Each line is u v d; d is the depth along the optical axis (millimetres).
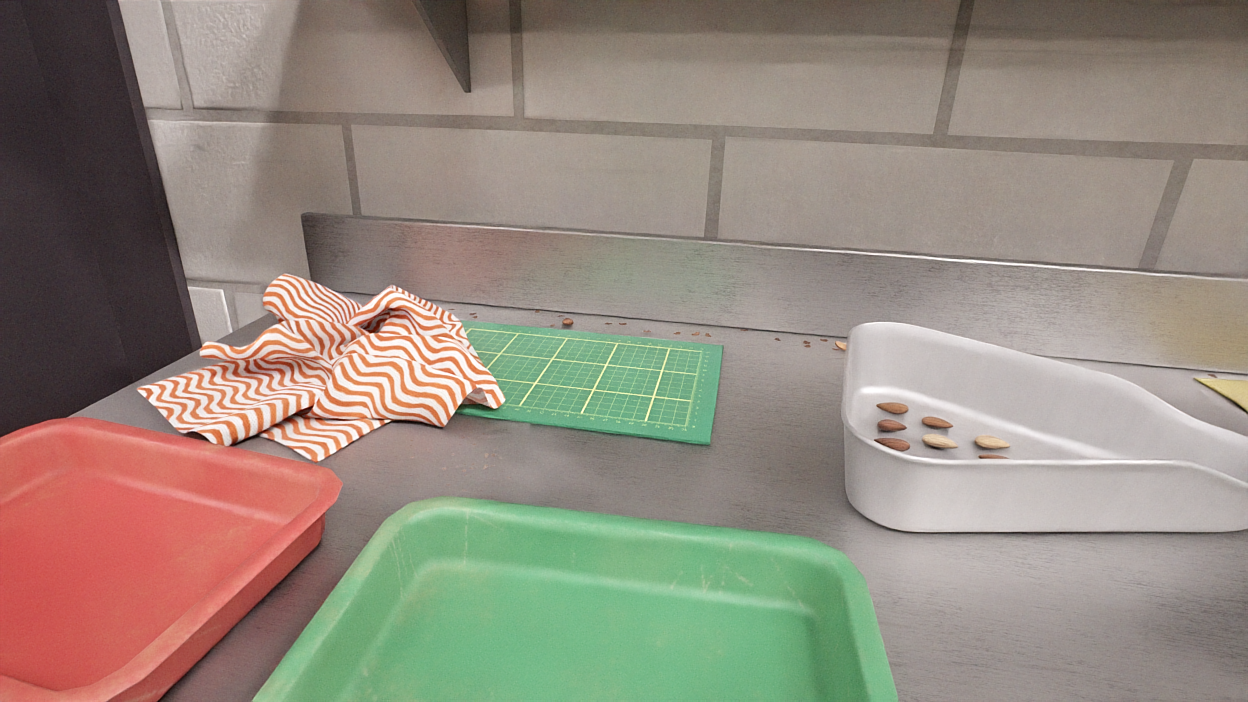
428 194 738
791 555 326
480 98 685
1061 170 598
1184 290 582
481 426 496
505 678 291
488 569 352
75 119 770
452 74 681
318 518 359
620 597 336
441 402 481
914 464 359
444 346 551
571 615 325
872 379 551
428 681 288
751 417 515
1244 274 599
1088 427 468
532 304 723
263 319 687
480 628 316
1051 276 601
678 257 668
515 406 518
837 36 594
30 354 774
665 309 693
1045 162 598
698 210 683
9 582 336
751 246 649
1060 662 305
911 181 628
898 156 622
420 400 483
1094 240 615
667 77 638
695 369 586
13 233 743
